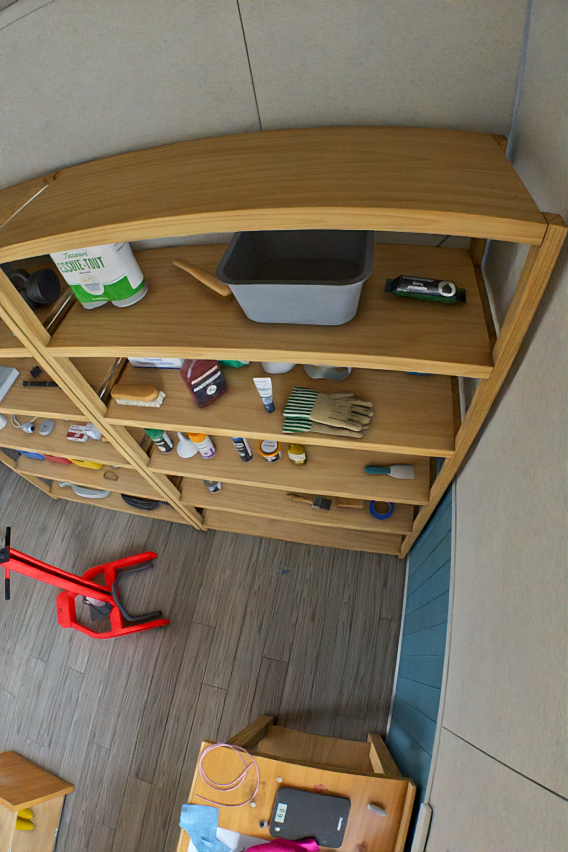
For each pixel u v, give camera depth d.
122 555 2.331
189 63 0.681
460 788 0.594
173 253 1.129
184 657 1.958
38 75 0.696
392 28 0.553
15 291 0.852
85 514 2.523
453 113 0.682
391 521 1.720
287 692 1.799
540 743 0.391
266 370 1.279
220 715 1.769
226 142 0.781
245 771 0.945
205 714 1.779
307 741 1.487
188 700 1.827
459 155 0.609
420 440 1.073
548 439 0.577
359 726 1.656
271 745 1.495
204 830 0.849
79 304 1.068
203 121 0.811
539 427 0.618
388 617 1.935
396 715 1.476
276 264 1.007
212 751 0.994
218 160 0.713
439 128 0.722
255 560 2.212
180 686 1.872
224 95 0.746
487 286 0.973
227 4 0.555
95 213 0.664
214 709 1.789
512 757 0.450
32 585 2.283
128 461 1.637
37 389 1.427
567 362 0.521
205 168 0.696
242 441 1.430
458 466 1.104
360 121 0.754
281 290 0.773
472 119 0.681
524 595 0.580
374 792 0.870
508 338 0.663
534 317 0.654
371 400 1.168
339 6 0.533
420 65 0.609
